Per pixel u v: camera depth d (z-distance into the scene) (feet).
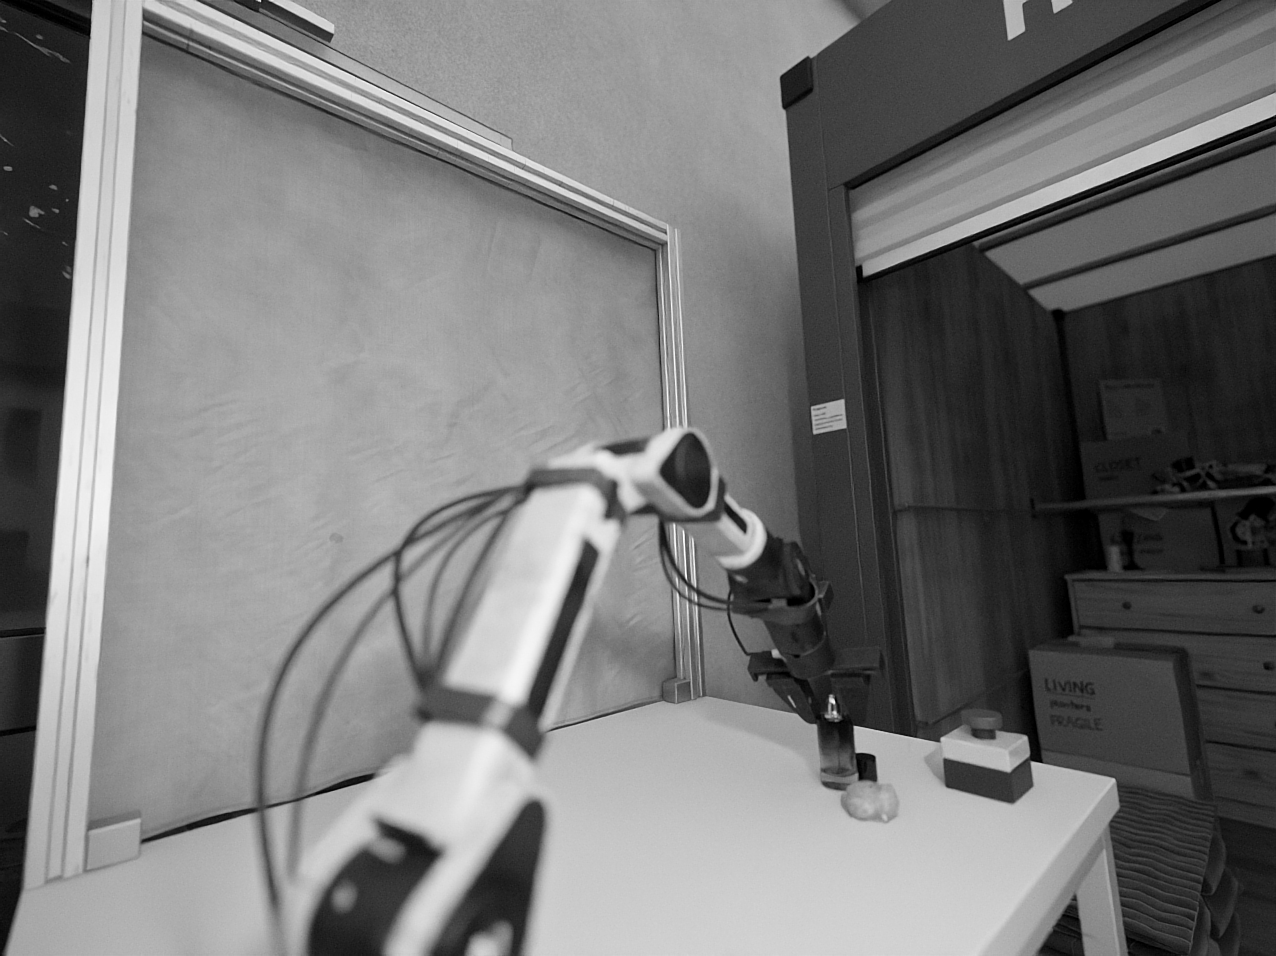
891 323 6.290
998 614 7.387
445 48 4.444
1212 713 7.627
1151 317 10.488
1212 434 9.841
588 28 5.508
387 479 2.792
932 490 6.482
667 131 6.112
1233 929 5.283
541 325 3.463
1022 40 4.191
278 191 2.627
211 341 2.391
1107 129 3.992
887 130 4.883
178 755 2.175
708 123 6.622
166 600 2.190
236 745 2.302
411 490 2.831
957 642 6.428
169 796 2.143
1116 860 4.793
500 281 3.331
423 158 3.089
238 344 2.465
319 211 2.709
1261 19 3.466
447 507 1.555
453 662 2.853
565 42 5.287
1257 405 9.486
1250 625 7.422
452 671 1.012
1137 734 6.361
